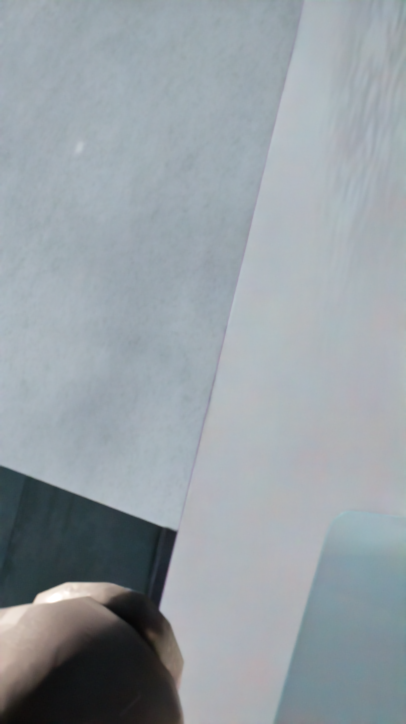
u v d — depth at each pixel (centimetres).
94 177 236.2
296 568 56.7
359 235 59.6
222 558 59.3
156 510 204.9
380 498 55.0
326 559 55.8
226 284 209.0
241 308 62.8
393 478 54.9
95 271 229.0
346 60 63.0
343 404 57.5
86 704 10.8
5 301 242.0
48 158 245.9
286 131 64.2
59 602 11.3
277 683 55.6
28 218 244.6
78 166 239.8
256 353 61.4
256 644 56.9
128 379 216.7
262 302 62.1
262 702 55.8
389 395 56.2
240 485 59.8
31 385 231.1
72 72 248.6
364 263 59.0
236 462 60.4
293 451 58.5
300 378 59.4
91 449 217.5
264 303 62.0
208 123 221.8
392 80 60.9
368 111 61.3
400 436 55.3
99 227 231.6
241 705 56.5
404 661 52.2
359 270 59.0
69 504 184.4
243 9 224.2
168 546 190.0
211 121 221.5
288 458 58.6
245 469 59.9
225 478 60.5
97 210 233.2
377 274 58.4
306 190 62.3
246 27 222.6
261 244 63.1
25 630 11.1
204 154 220.3
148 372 214.3
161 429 209.0
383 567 54.0
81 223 234.9
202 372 207.0
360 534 55.1
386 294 57.7
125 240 226.5
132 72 237.7
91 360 223.4
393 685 52.2
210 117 221.9
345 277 59.4
